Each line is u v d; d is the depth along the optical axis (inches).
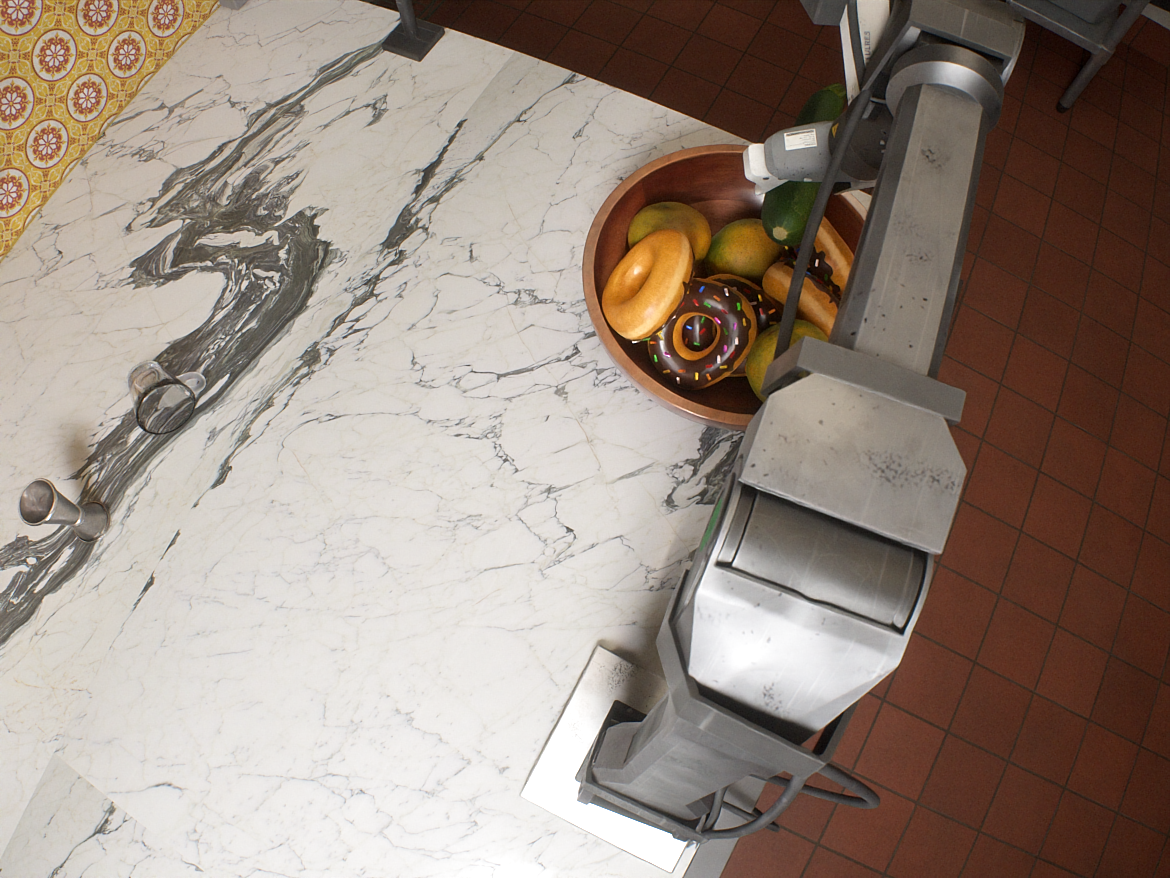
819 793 16.88
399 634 25.81
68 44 28.77
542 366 29.07
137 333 29.64
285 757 24.37
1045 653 56.74
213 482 27.56
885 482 10.24
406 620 25.97
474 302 29.97
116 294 30.27
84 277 30.59
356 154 32.45
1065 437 62.86
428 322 29.69
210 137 32.99
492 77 33.88
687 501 27.37
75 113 31.15
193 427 28.27
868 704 55.79
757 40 77.68
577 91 33.57
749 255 26.69
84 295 30.29
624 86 75.19
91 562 26.48
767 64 76.47
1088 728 54.59
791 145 18.72
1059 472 61.80
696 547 26.83
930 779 53.78
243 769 24.19
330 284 30.28
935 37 11.99
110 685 25.00
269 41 35.03
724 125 73.55
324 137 32.81
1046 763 53.82
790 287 13.03
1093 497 61.03
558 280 30.29
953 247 11.11
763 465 10.41
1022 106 75.59
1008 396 64.13
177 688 25.05
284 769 24.24
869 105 15.21
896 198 11.36
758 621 10.33
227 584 26.31
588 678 24.85
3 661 25.12
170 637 25.64
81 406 28.57
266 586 26.31
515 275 30.37
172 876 22.84
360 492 27.46
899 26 12.37
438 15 78.94
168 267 30.66
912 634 57.50
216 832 23.44
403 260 30.62
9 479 27.53
